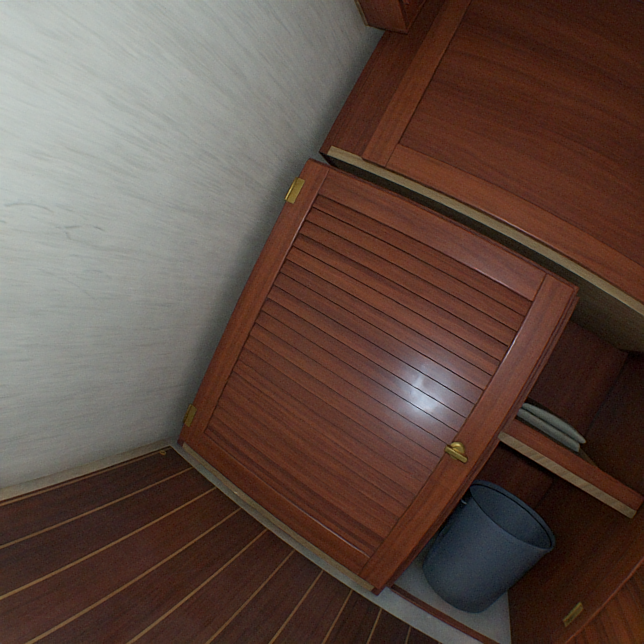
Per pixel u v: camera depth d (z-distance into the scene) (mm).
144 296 527
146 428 683
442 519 605
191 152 467
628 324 578
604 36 473
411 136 609
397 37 629
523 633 560
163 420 722
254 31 432
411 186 620
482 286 547
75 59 276
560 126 516
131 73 335
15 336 365
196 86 414
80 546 421
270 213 696
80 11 250
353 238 622
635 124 465
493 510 798
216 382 709
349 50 620
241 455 694
